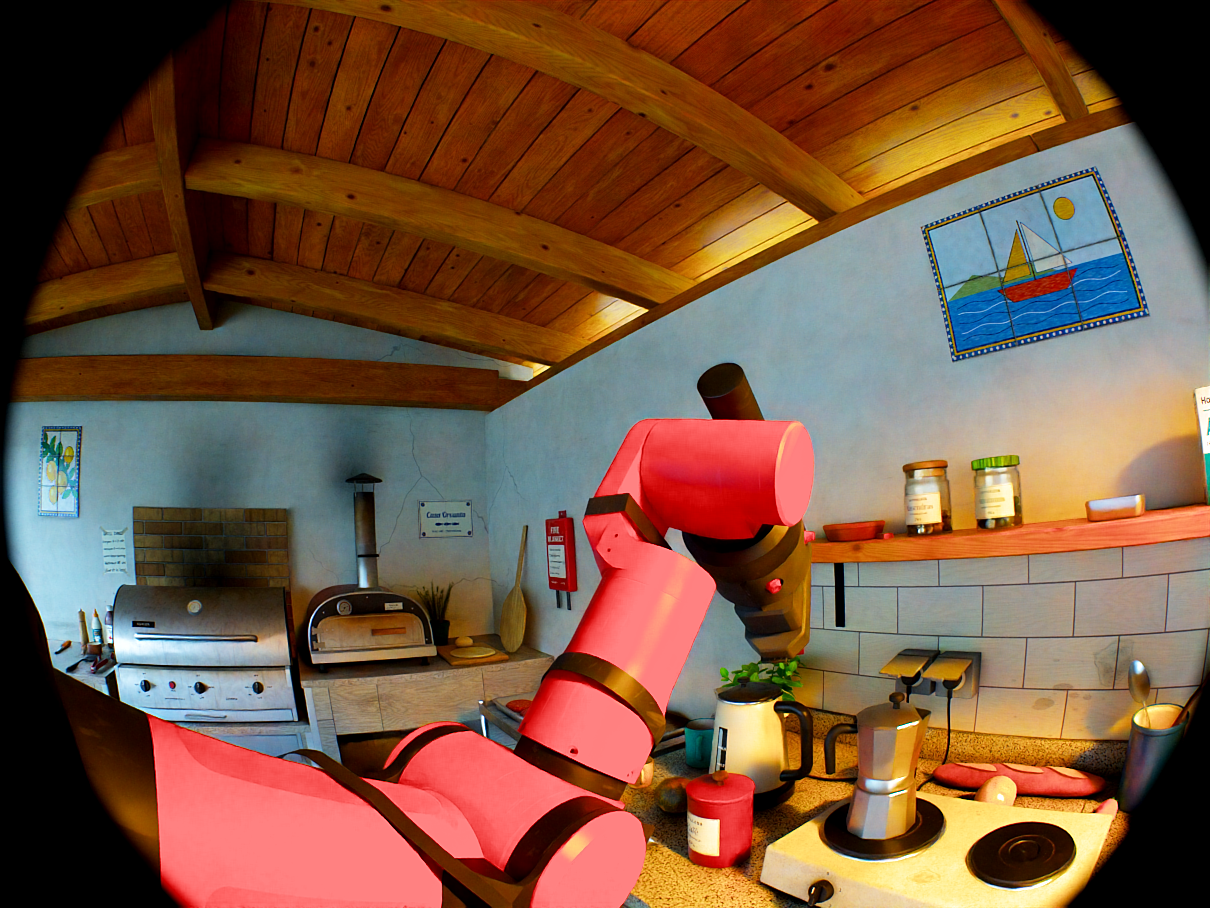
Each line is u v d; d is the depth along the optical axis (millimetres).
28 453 1486
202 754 127
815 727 1177
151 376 1836
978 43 750
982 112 963
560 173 1514
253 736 1592
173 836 89
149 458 1965
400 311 2262
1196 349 498
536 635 2468
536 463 2462
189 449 2102
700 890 622
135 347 1931
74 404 1693
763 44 952
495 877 174
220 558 2123
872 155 1261
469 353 3014
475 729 2292
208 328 2168
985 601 871
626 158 1433
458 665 2144
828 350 1211
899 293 1043
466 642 2418
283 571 2304
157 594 1617
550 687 284
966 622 901
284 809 134
